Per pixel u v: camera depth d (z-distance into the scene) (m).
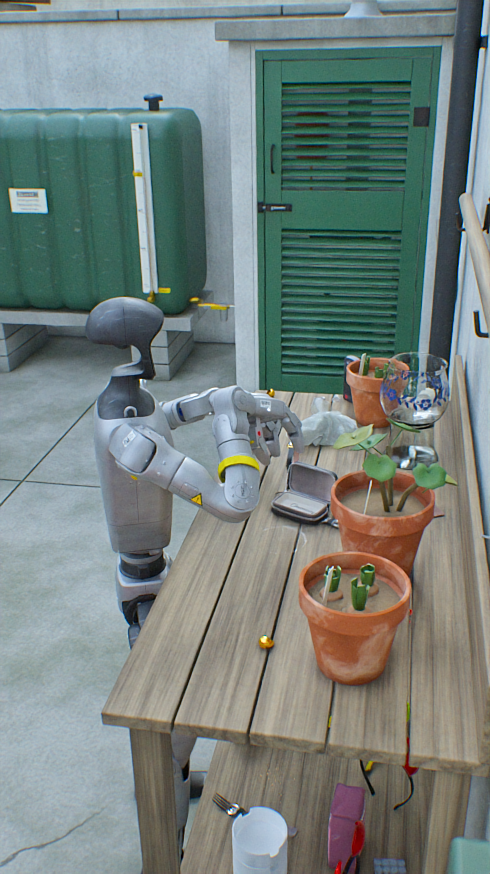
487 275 1.287
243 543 1.605
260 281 4.132
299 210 3.951
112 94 4.807
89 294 4.564
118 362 5.030
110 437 1.457
